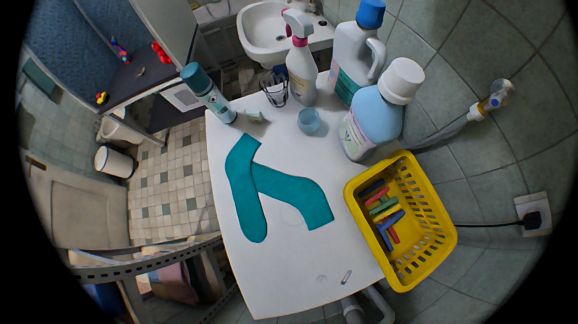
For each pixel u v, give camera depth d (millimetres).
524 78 110
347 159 363
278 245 265
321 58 987
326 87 481
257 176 344
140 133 956
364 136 246
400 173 290
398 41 380
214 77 1371
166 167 1133
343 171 348
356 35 276
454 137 287
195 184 1071
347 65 337
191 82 260
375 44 263
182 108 1134
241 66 1761
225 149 384
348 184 245
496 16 129
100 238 432
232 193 322
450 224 181
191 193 1029
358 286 205
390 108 191
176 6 695
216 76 1377
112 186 806
